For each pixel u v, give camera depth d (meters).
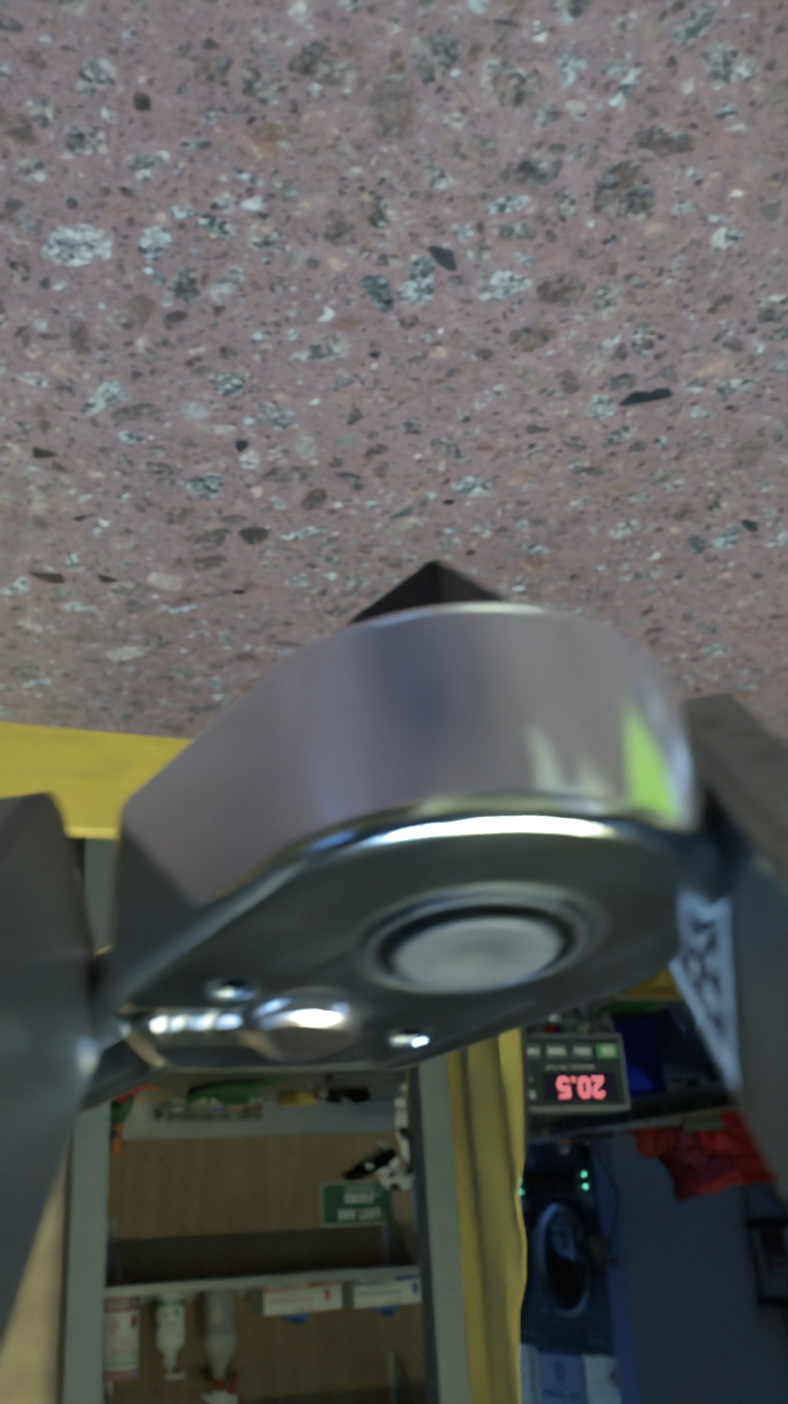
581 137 0.374
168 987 0.080
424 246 0.413
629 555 0.616
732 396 0.498
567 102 0.362
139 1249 3.464
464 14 0.334
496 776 0.066
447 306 0.440
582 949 0.080
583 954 0.080
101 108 0.356
